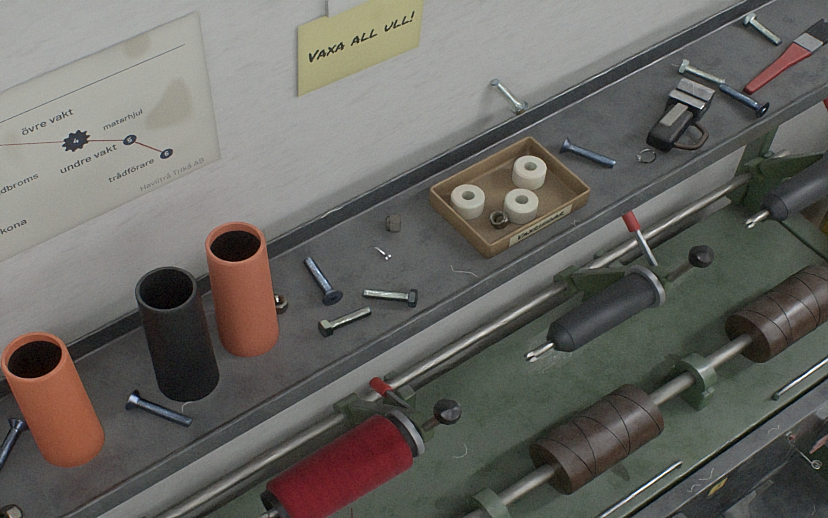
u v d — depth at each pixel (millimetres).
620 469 1765
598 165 1480
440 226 1411
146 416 1242
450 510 1713
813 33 1630
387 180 1470
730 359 1890
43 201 1122
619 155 1492
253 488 1721
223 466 1758
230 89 1174
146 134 1142
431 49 1330
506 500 1646
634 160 1488
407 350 1860
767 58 1609
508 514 1628
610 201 1446
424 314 1298
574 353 1883
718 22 1630
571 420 1705
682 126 1493
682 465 1773
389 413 1443
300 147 1312
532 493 1735
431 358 1683
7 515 1147
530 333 1902
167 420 1240
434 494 1727
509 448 1777
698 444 1796
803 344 1913
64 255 1200
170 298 1189
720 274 1990
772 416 1855
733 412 1832
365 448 1395
